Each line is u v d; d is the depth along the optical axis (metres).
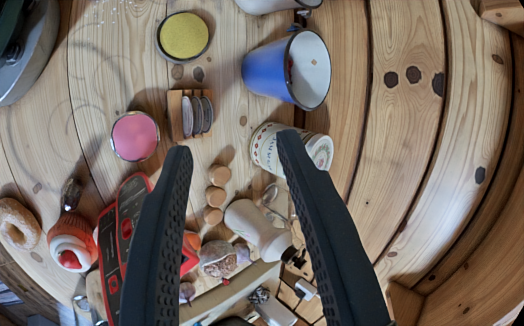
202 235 0.305
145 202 0.061
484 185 0.100
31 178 0.088
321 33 0.268
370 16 0.187
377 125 0.251
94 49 0.112
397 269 0.252
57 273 0.110
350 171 0.323
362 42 0.218
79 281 0.142
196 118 0.194
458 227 0.142
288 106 0.349
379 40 0.194
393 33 0.170
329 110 0.319
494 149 0.080
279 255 0.238
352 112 0.282
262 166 0.309
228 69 0.237
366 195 0.301
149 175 0.210
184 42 0.164
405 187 0.231
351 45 0.236
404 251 0.239
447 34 0.099
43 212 0.103
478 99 0.091
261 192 0.379
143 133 0.164
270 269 0.461
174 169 0.076
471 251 0.107
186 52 0.171
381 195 0.274
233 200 0.330
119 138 0.148
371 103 0.248
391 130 0.233
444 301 0.102
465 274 0.092
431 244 0.188
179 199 0.072
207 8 0.178
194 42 0.172
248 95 0.278
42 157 0.099
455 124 0.137
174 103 0.183
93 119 0.140
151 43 0.156
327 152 0.266
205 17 0.183
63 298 0.107
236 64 0.242
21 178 0.075
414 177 0.214
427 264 0.191
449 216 0.160
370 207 0.297
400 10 0.139
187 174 0.087
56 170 0.116
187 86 0.208
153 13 0.139
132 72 0.155
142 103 0.177
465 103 0.114
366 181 0.295
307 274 0.520
